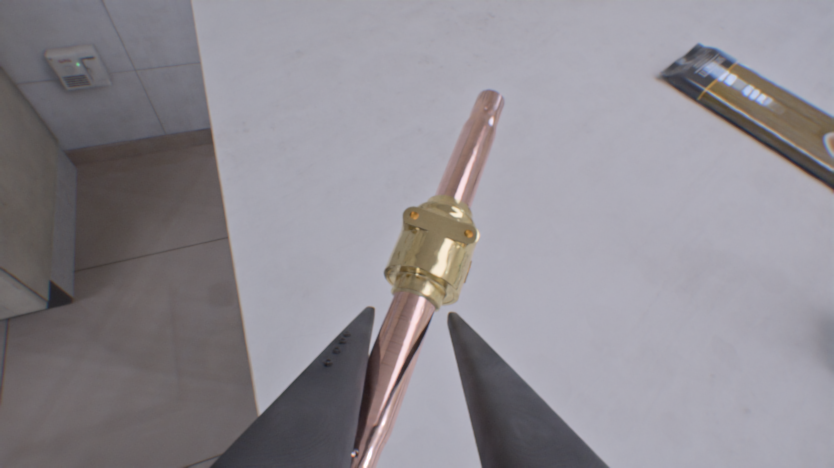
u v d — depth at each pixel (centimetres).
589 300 36.9
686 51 60.2
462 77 51.1
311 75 48.1
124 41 116.8
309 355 31.7
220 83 45.7
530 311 35.7
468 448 29.6
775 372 35.4
